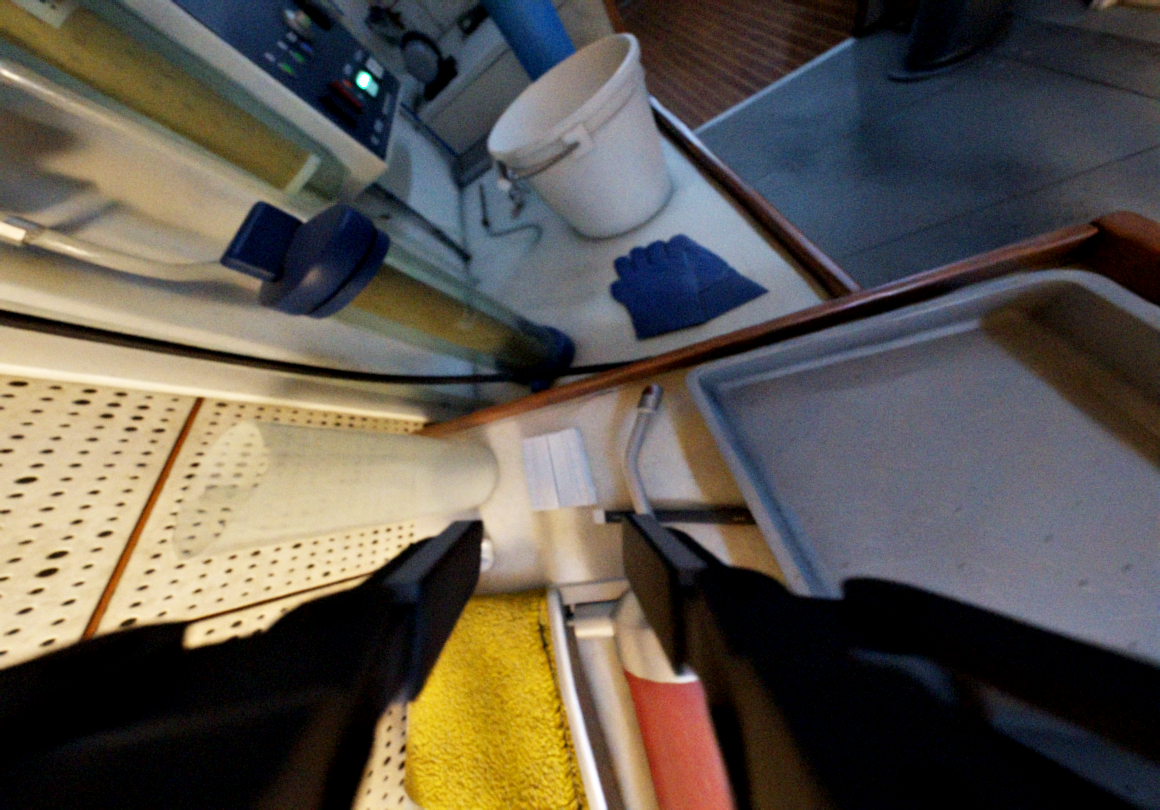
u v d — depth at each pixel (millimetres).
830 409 176
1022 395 143
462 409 482
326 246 207
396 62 996
